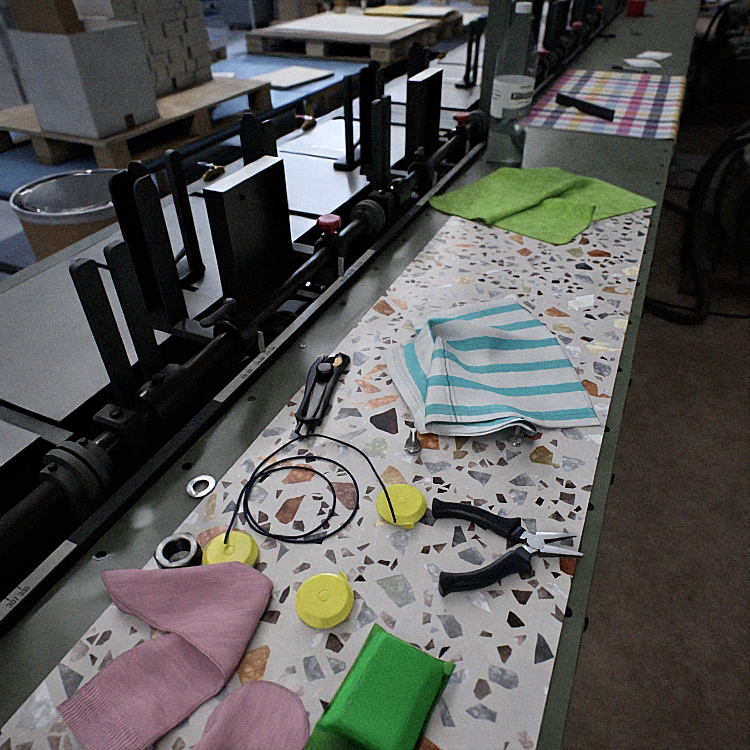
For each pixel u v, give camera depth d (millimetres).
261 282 879
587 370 749
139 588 482
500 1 1352
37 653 467
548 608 492
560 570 520
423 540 546
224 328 726
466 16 6079
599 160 1399
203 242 1062
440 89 1294
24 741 416
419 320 842
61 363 774
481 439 652
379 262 994
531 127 1628
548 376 737
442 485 599
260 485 601
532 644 467
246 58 4374
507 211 1127
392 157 1432
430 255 1010
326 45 4279
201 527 560
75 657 463
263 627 481
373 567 524
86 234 1849
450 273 958
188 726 422
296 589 508
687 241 2857
